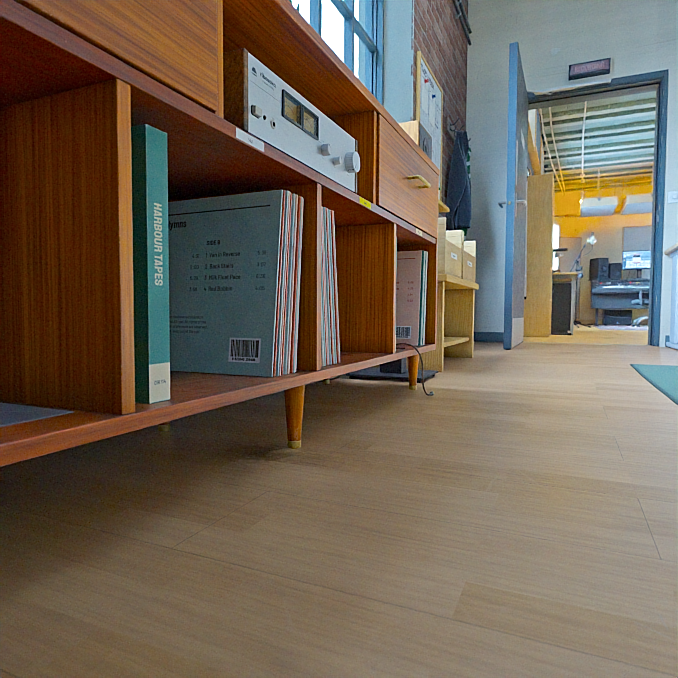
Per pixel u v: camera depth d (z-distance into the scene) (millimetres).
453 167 3800
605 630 409
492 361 2692
